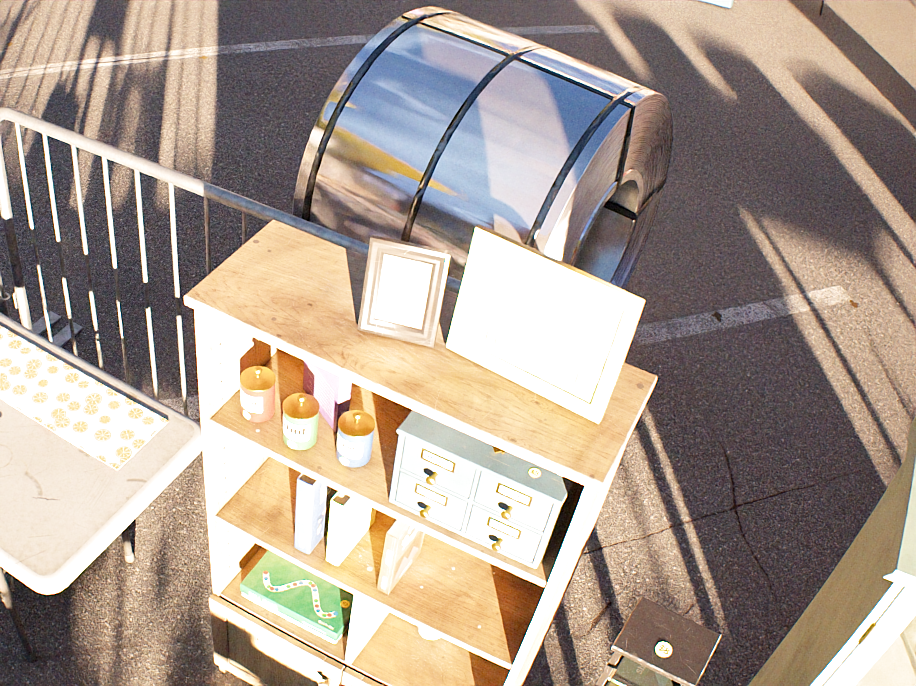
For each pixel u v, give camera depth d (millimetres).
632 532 3058
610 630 2755
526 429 1559
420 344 1708
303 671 2342
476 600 2015
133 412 2456
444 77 2957
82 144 2790
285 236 1947
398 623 2330
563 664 2667
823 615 1516
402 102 2962
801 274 4170
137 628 2757
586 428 1559
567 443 1534
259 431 1973
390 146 2944
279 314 1767
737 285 4097
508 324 1619
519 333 1612
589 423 1568
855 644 1249
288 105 5183
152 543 3013
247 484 2266
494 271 1603
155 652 2693
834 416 3451
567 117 2767
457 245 2826
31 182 4574
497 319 1630
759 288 4083
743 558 2943
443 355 1693
